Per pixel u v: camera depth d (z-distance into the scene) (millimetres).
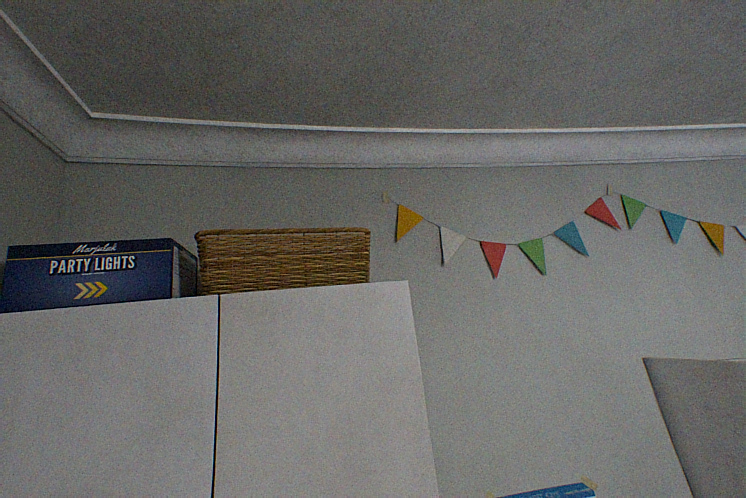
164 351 621
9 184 796
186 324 637
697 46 964
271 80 874
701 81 1104
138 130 987
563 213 1256
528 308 1137
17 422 567
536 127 1208
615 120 1235
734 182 1427
